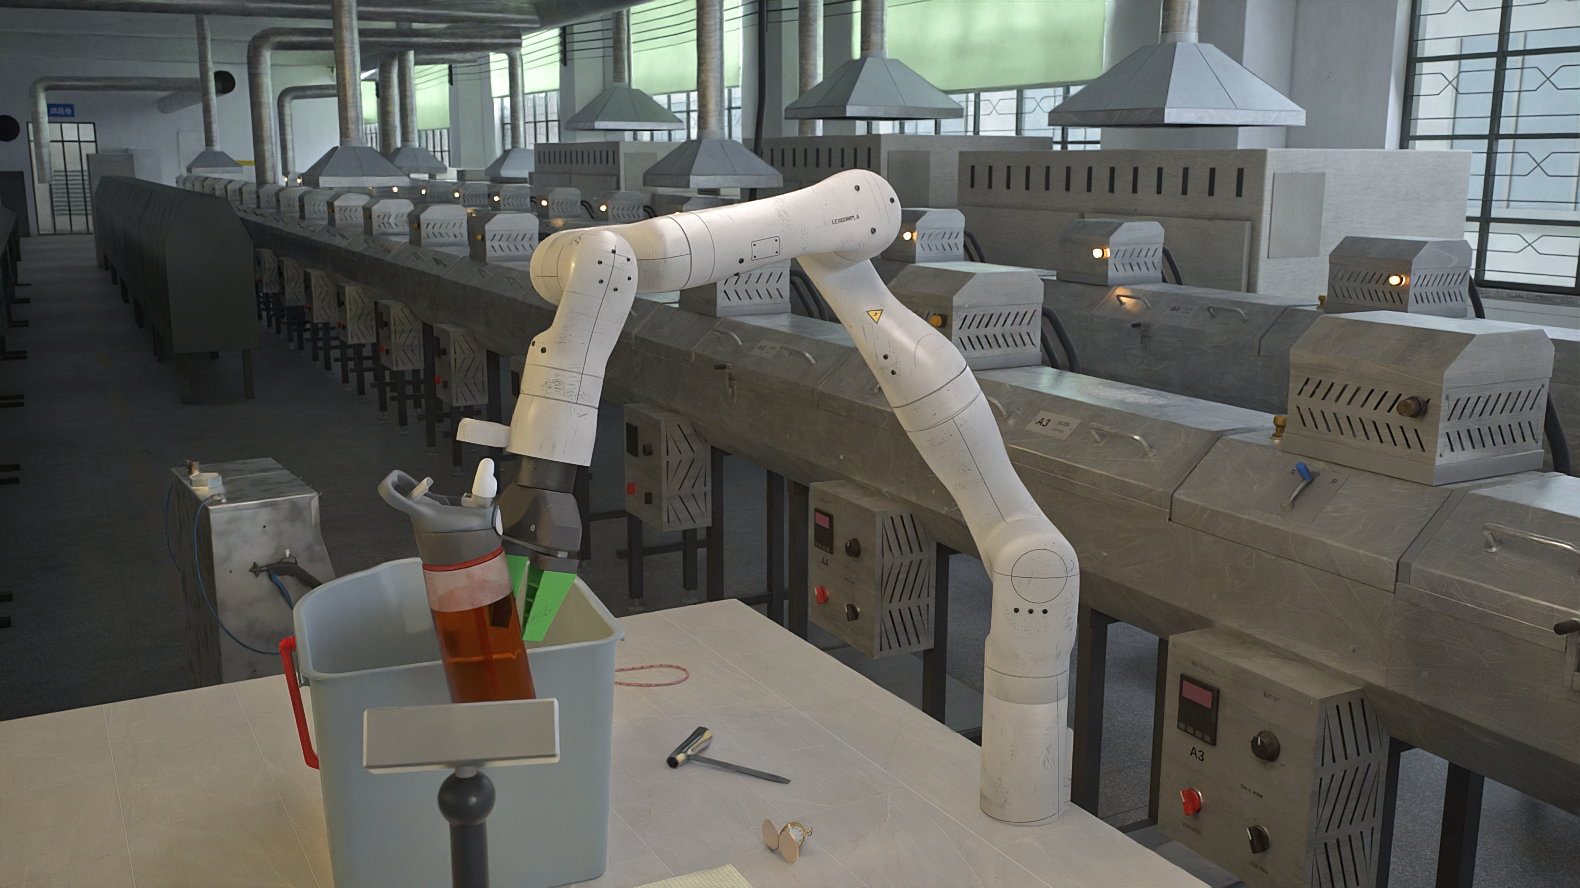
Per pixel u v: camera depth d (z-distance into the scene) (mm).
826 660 1999
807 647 2052
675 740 1723
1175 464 2339
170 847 1453
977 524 1512
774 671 1956
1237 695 2102
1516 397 2020
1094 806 2736
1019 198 7122
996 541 1483
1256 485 2188
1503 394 2005
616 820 1515
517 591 1246
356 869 1289
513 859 1348
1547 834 3278
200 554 3133
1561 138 6570
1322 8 7573
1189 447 2349
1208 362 4223
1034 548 1440
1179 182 6111
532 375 1194
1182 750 2219
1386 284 3750
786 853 1425
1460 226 6309
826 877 1396
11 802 1553
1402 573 1906
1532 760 1785
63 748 1695
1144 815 3368
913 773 1632
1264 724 2058
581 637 1473
